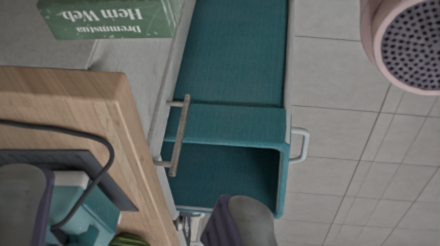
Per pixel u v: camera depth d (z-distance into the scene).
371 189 2.469
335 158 2.249
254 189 1.202
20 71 0.476
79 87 0.460
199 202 1.189
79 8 0.230
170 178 1.236
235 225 0.102
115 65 0.563
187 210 1.185
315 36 1.598
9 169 0.091
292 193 2.611
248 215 0.104
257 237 0.100
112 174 0.583
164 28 0.237
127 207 0.660
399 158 2.180
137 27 0.238
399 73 0.227
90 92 0.456
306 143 1.057
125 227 0.740
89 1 0.227
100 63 0.512
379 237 3.017
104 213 0.585
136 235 0.765
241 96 0.960
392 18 0.206
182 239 1.171
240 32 1.065
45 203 0.088
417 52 0.216
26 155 0.565
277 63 1.005
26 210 0.084
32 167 0.093
